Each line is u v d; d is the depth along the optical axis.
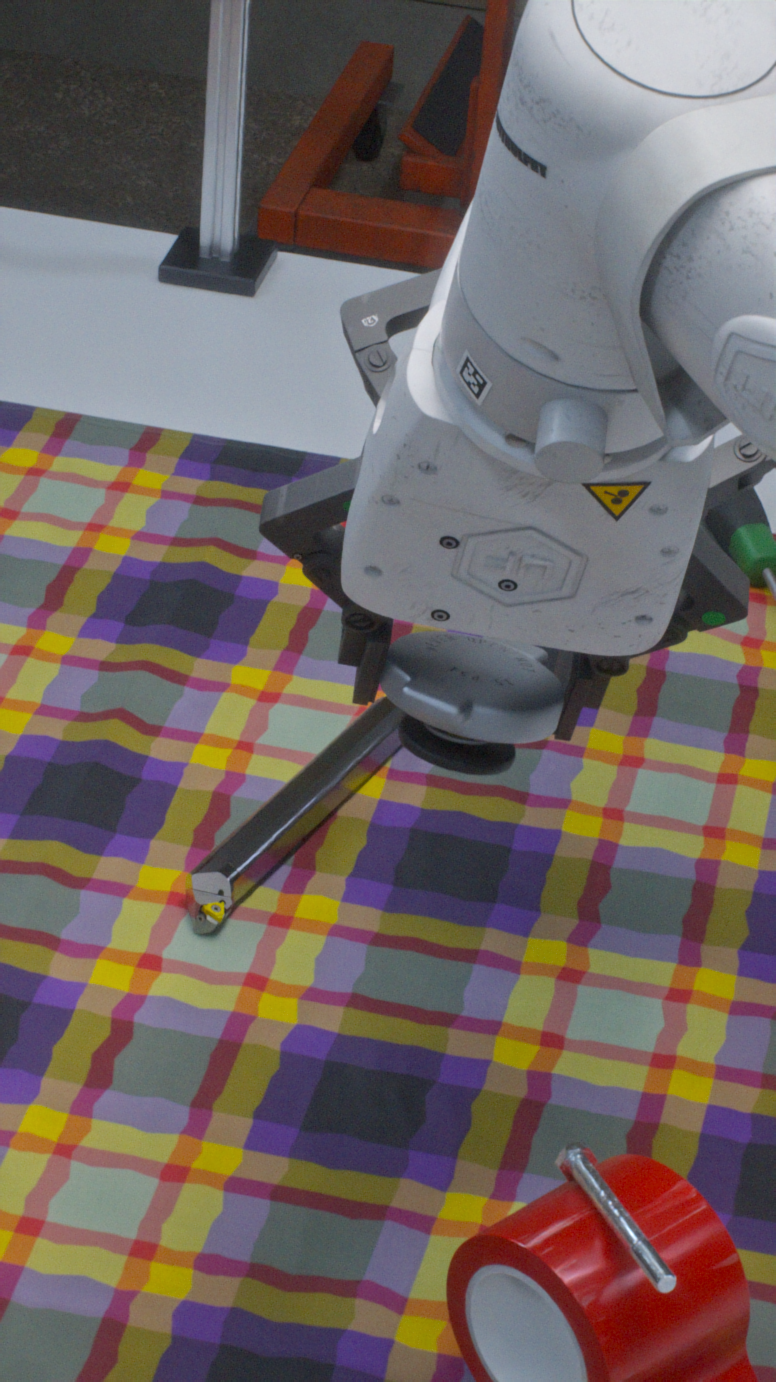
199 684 1.543
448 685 0.991
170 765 1.483
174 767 1.482
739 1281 1.131
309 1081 1.302
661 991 1.368
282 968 1.362
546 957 1.382
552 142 0.783
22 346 1.826
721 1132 1.293
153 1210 1.231
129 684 1.530
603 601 0.944
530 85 0.782
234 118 1.860
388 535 0.930
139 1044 1.313
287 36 4.139
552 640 0.963
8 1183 1.238
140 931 1.377
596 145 0.773
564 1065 1.322
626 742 1.527
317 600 1.615
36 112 4.065
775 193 0.754
